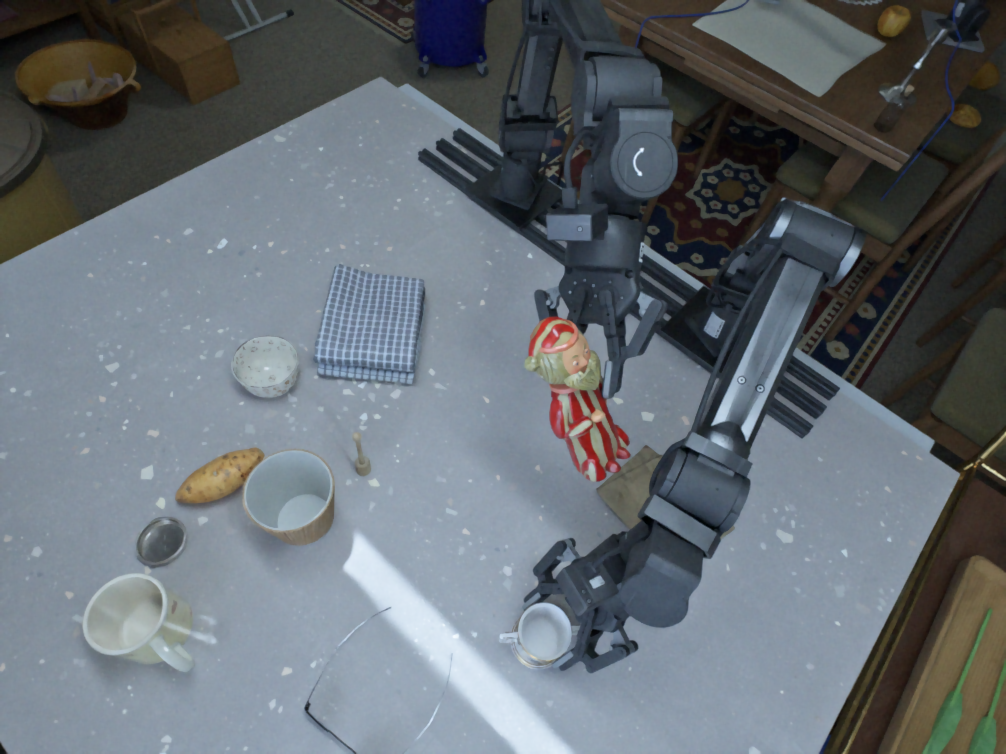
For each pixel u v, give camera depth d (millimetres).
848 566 838
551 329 540
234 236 1044
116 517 780
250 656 711
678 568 515
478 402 918
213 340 931
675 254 2195
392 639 735
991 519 1022
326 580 763
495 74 2682
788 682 752
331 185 1131
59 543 756
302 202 1101
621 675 738
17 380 866
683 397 958
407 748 668
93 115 2175
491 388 934
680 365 990
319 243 1054
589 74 545
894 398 1891
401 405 903
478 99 2576
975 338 1500
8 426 829
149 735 662
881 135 1390
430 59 2557
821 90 1463
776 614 794
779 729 724
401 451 865
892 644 868
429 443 875
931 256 2319
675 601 525
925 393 1981
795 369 987
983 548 993
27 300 937
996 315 1535
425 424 891
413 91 1309
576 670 736
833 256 579
